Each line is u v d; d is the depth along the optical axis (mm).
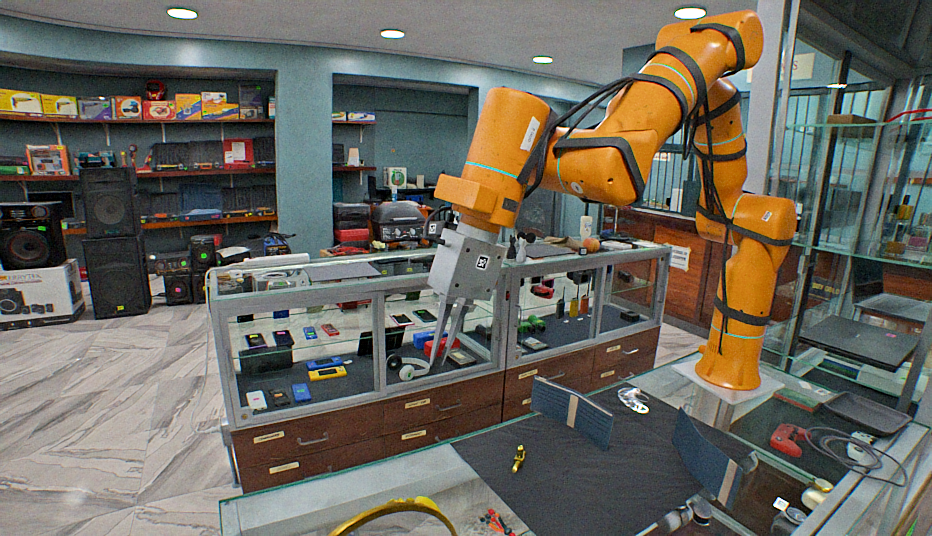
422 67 5010
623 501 606
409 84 6255
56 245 3343
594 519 573
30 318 3264
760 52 680
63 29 3251
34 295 3247
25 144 4319
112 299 3563
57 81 4340
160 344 3164
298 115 4450
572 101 6319
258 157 5678
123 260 3612
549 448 737
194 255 3989
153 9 3019
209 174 5094
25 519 1532
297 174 4587
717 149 825
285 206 4597
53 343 3026
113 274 3530
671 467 677
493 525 560
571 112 594
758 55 679
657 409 855
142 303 3707
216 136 5366
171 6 2969
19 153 4310
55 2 2866
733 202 891
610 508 593
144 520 1558
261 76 5328
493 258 678
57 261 3328
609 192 572
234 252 4160
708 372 960
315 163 4658
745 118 4856
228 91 5309
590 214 7334
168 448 2004
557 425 806
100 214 3405
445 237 660
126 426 2134
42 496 1636
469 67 5309
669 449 725
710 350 962
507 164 617
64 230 4383
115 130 4733
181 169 4921
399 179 6598
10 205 3069
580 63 5063
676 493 616
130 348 3050
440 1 3139
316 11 3326
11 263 3160
